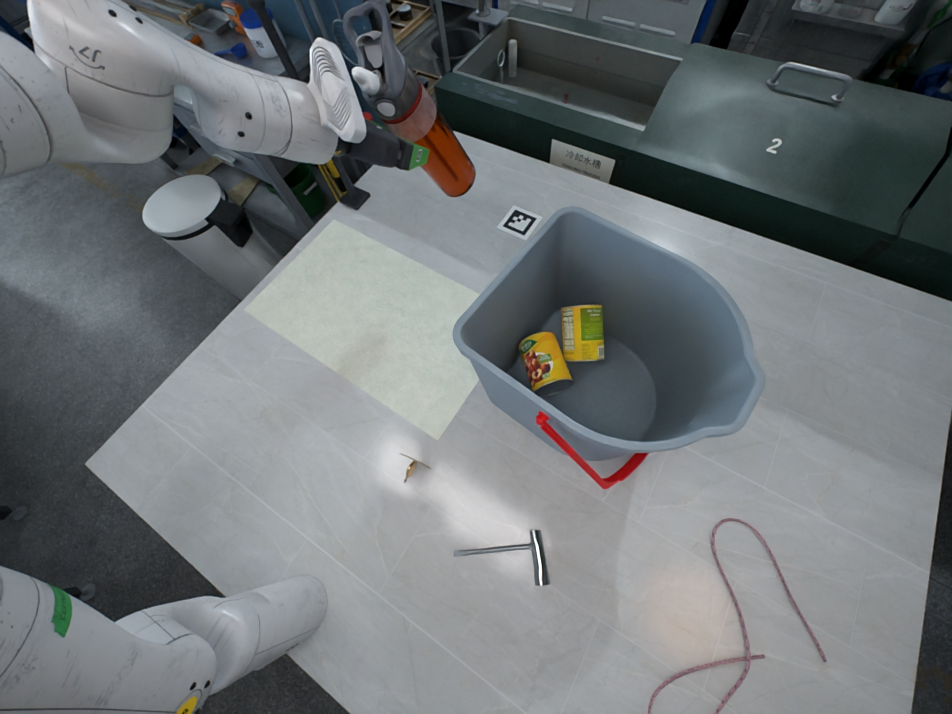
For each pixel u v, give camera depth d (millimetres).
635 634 549
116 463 715
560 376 635
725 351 484
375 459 683
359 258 881
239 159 1435
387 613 583
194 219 1345
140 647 276
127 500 685
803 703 505
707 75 881
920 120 772
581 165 1021
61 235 2218
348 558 619
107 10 230
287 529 644
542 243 554
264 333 814
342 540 631
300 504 660
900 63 1719
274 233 2101
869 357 695
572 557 596
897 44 2019
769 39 1781
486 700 530
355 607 589
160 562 1431
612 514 617
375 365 762
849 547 575
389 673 551
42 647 208
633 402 688
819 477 618
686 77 884
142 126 270
